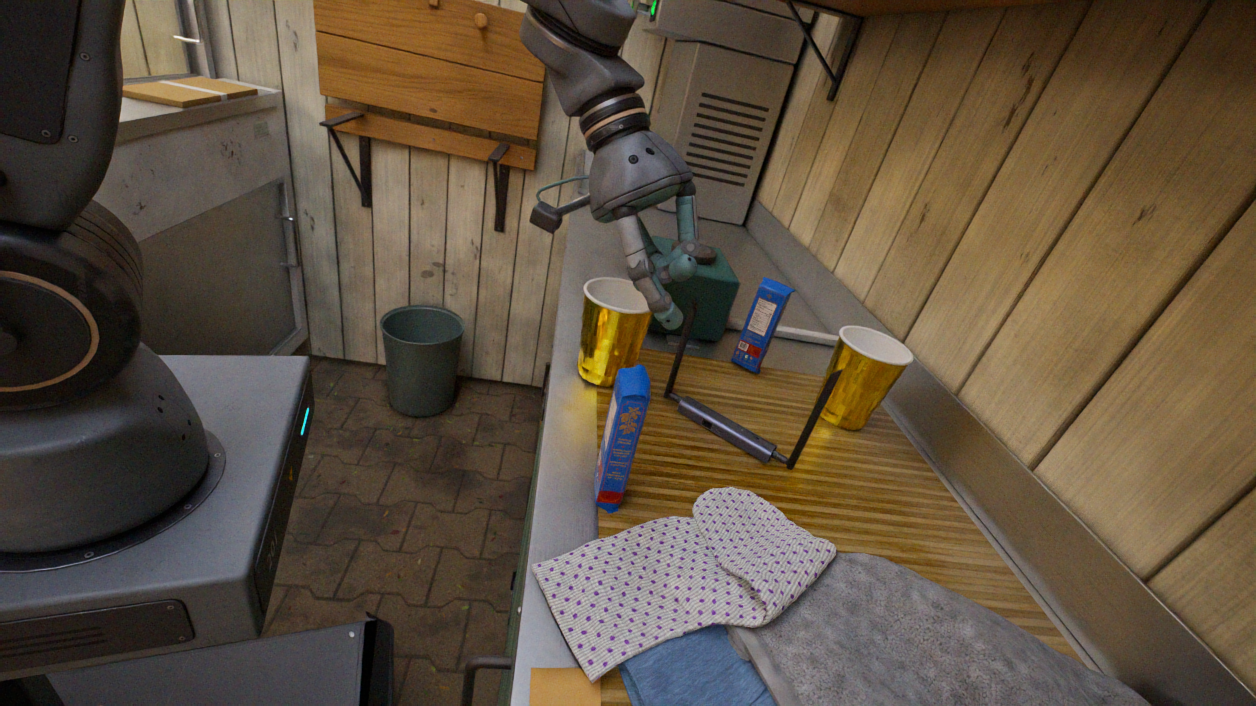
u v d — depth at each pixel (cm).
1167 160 39.1
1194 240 36.7
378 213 162.7
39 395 32.1
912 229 66.4
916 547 44.4
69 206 30.0
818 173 94.1
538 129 147.8
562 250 172.3
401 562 129.0
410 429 169.1
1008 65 55.2
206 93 119.3
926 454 57.3
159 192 106.1
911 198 67.7
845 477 50.5
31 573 35.2
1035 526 44.1
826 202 89.8
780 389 62.4
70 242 30.8
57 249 29.6
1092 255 43.5
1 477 32.4
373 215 162.9
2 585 34.2
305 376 58.7
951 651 32.5
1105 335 41.6
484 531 141.8
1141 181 40.7
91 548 37.4
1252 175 34.1
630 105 43.6
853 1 74.9
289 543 127.1
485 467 161.7
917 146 68.1
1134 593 36.5
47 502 34.2
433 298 178.6
